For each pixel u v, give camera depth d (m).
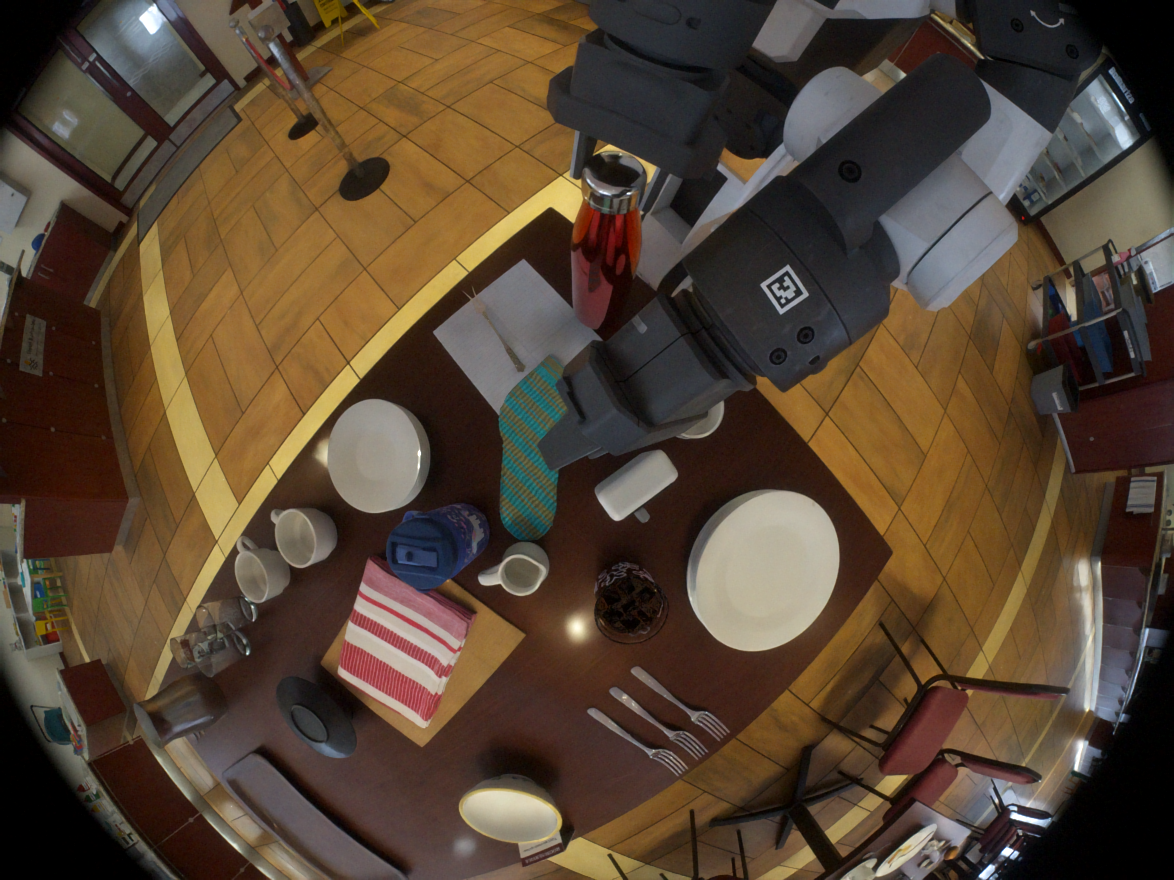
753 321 0.137
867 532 0.436
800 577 0.390
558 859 0.899
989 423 1.248
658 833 0.935
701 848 0.894
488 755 0.384
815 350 0.137
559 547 0.442
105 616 1.003
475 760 0.381
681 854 0.889
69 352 0.912
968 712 0.917
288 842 0.275
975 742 0.832
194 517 1.195
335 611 0.422
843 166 0.085
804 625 0.366
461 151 1.493
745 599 0.388
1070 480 1.145
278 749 0.359
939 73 0.052
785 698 1.069
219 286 1.408
